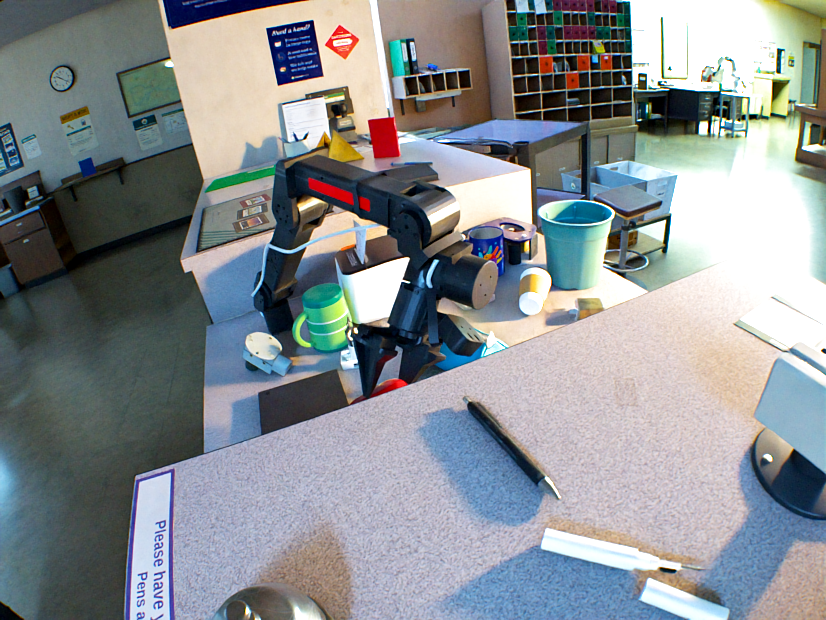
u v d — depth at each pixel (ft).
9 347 10.574
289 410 2.308
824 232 9.728
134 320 10.637
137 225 17.289
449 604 0.864
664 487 1.014
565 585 0.856
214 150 5.853
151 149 16.160
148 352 9.110
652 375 1.377
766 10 23.980
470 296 1.693
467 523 1.039
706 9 22.266
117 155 15.684
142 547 1.044
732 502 0.923
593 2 10.889
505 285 3.241
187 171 17.166
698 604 0.701
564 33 11.092
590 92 12.295
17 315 12.708
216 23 5.046
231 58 5.351
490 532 1.007
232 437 2.246
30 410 7.712
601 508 1.006
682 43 22.808
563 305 2.904
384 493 1.154
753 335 1.446
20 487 5.800
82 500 5.565
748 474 0.976
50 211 14.747
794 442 0.756
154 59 14.572
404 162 4.412
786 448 0.974
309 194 2.060
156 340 9.527
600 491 1.049
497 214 3.874
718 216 11.331
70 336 10.471
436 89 11.680
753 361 1.331
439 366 2.515
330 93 6.071
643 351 1.488
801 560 0.732
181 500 1.189
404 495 1.140
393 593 0.903
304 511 1.129
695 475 1.020
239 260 3.224
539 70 11.410
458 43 11.524
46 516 5.280
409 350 1.931
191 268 3.106
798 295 1.602
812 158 15.554
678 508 0.953
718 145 19.199
